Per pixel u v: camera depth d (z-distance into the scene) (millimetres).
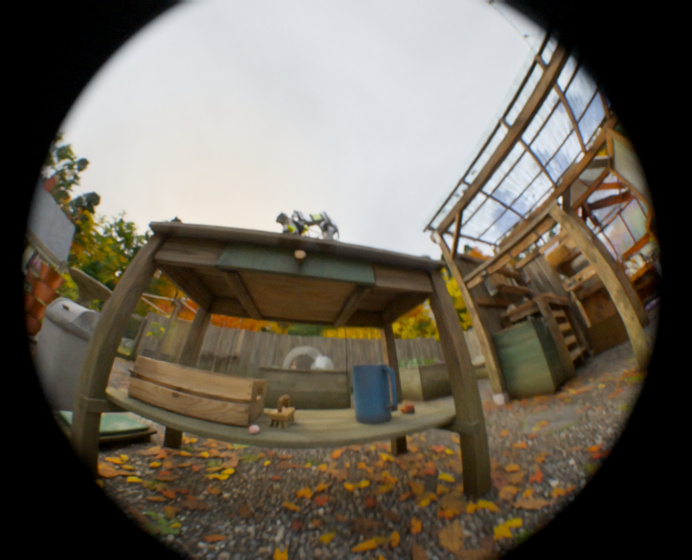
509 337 1071
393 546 120
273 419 373
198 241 459
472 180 1557
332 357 4153
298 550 113
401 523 184
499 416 704
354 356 4298
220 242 479
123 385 781
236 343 3733
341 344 4410
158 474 191
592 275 938
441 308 535
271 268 464
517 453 292
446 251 1858
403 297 787
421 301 651
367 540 142
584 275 1061
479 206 1874
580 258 1236
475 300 1461
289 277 507
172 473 229
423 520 179
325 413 576
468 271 1873
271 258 483
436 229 2060
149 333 1595
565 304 1194
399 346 4758
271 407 1456
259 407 459
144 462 201
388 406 437
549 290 1632
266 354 3793
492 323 1468
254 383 399
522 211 1986
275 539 132
